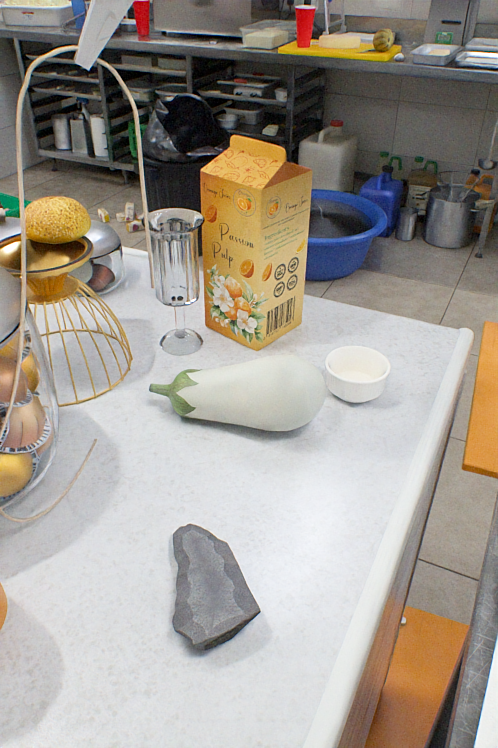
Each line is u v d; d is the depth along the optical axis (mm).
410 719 1273
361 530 532
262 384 588
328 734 398
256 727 400
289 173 661
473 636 482
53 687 420
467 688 448
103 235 831
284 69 3513
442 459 927
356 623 460
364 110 3446
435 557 1616
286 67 3503
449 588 1541
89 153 3851
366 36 3086
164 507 551
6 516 498
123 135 4199
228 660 437
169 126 3021
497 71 2528
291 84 3024
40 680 424
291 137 3180
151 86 3504
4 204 3536
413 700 1305
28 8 3443
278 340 774
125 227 3351
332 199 3119
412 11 3097
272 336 764
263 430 636
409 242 3227
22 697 415
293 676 428
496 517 580
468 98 3196
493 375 845
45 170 4108
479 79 2550
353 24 3222
